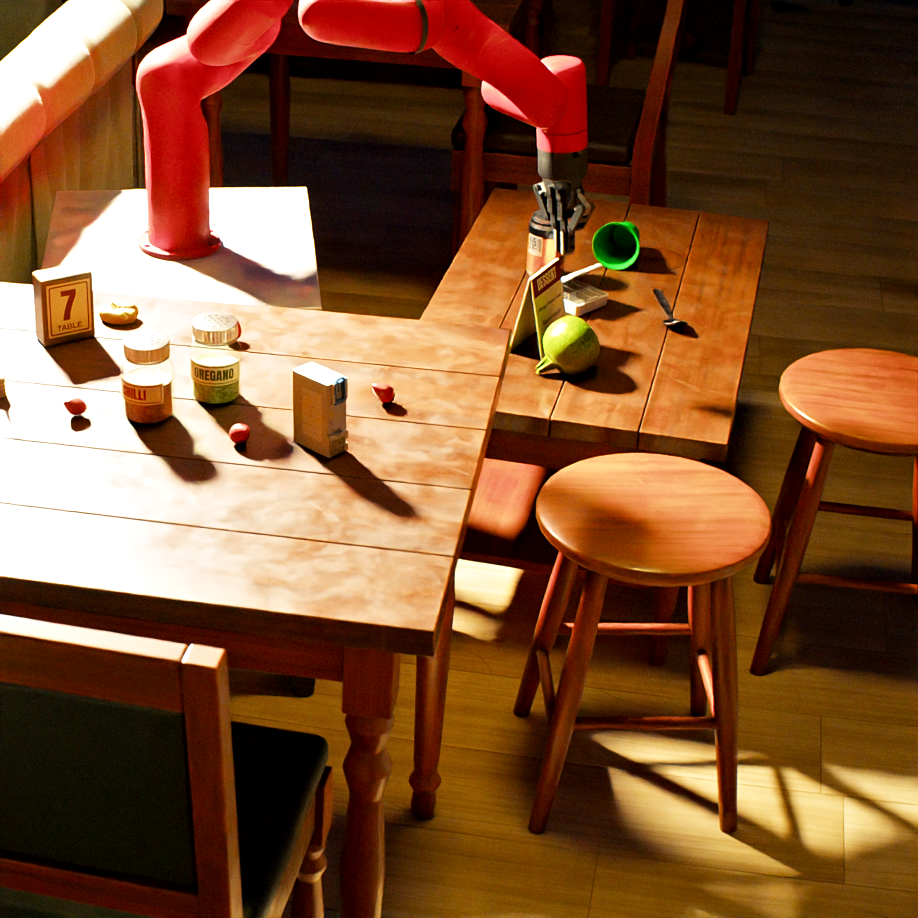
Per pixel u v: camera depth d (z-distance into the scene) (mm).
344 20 2520
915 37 6087
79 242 2915
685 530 2515
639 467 2670
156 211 2835
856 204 4753
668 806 2698
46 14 4354
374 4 2508
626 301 3192
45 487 2098
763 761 2776
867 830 2616
